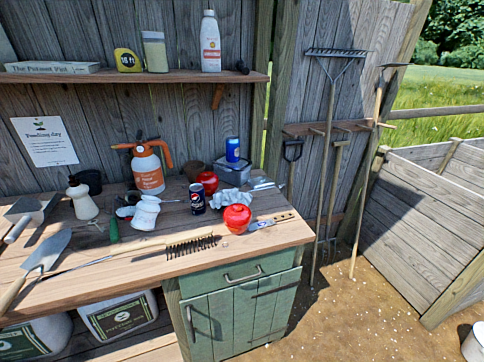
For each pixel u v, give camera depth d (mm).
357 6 985
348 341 1313
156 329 1169
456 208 1164
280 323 1122
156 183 936
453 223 1187
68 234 720
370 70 1177
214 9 812
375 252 1714
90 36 741
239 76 775
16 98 761
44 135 840
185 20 801
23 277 578
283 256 816
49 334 976
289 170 1303
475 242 1108
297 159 1286
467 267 1134
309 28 966
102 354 1066
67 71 636
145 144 867
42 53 724
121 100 865
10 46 665
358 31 1045
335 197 1646
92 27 731
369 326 1390
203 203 836
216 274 741
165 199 939
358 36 1058
